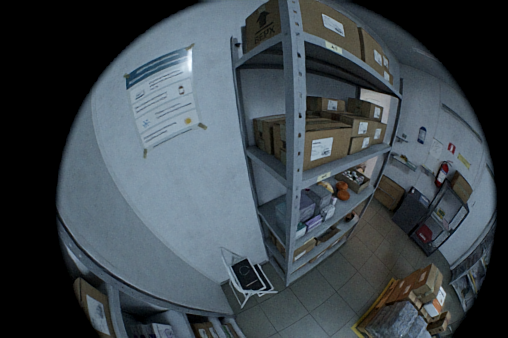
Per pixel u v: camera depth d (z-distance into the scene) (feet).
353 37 0.468
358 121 1.476
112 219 0.878
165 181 1.675
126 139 0.907
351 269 4.833
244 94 1.543
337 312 3.688
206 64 0.941
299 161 1.157
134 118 0.830
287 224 1.852
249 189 2.749
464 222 2.076
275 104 1.886
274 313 3.910
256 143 2.051
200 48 0.688
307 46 0.623
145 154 1.243
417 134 3.768
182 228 2.347
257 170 2.572
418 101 2.596
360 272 4.667
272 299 4.298
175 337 1.076
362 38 0.463
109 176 0.903
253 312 3.939
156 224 1.931
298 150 1.073
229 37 0.721
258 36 0.636
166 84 0.837
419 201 4.410
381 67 0.911
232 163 2.201
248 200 2.913
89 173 0.430
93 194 0.530
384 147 2.288
